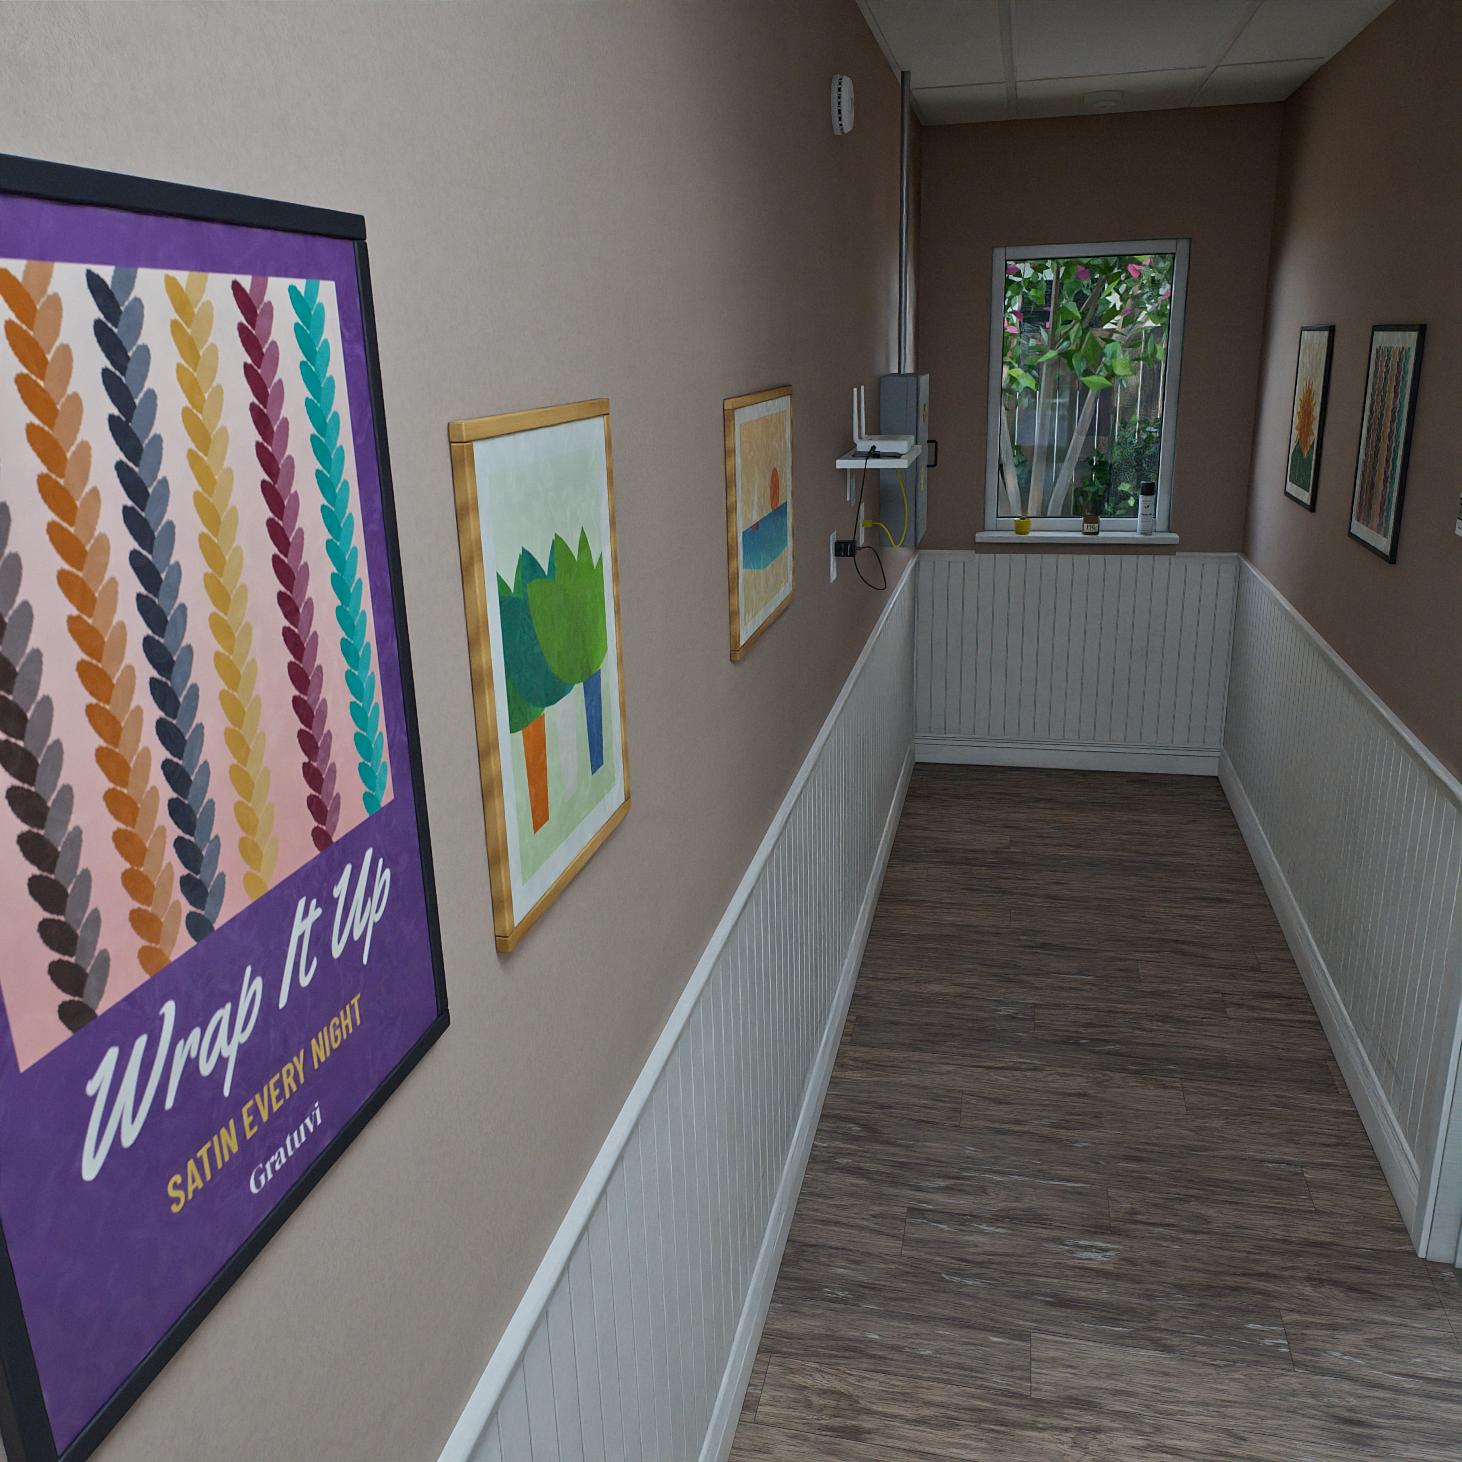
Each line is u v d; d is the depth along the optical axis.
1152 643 5.158
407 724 0.896
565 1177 1.303
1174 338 4.829
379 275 0.858
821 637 2.851
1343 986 3.219
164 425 0.632
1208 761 5.233
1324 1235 2.598
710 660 1.828
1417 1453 2.093
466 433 0.967
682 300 1.604
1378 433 3.065
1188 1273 2.505
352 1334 0.880
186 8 0.654
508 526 1.060
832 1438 2.156
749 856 2.160
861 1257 2.577
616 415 1.365
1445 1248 2.501
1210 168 4.603
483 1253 1.101
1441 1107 2.430
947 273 4.919
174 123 0.648
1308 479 3.802
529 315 1.117
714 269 1.758
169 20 0.641
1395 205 3.043
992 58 3.614
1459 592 2.489
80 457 0.577
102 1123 0.610
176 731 0.651
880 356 3.756
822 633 2.864
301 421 0.752
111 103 0.604
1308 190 4.023
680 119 1.561
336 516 0.794
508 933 1.093
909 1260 2.564
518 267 1.089
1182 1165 2.828
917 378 3.755
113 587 0.602
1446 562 2.572
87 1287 0.604
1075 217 4.755
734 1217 2.160
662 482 1.549
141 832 0.628
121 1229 0.626
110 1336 0.621
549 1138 1.252
